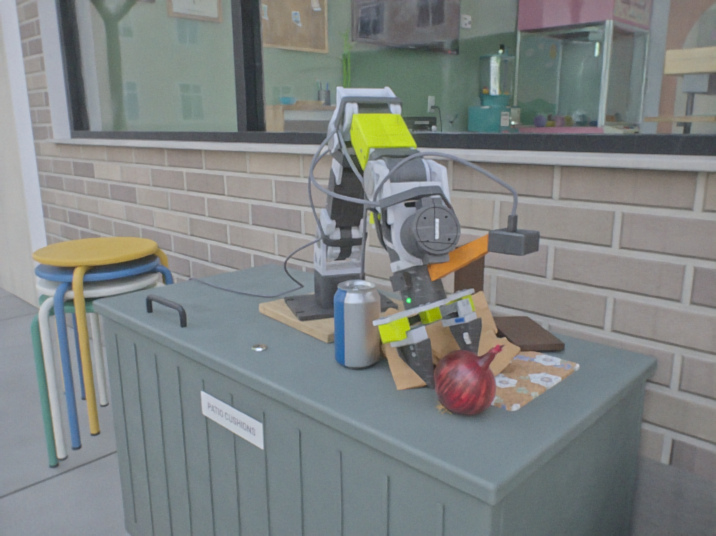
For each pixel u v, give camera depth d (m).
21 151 2.716
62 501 1.423
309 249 1.433
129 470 1.236
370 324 0.833
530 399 0.750
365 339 0.834
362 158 0.786
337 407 0.737
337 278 1.035
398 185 0.699
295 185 1.428
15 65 2.583
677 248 0.863
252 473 0.903
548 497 0.696
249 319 1.073
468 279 0.969
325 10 3.607
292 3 3.432
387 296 1.208
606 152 0.973
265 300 1.187
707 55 0.971
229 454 0.942
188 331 1.013
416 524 0.674
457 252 0.686
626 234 0.910
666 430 0.919
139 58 2.865
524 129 5.231
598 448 0.791
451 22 4.394
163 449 1.105
